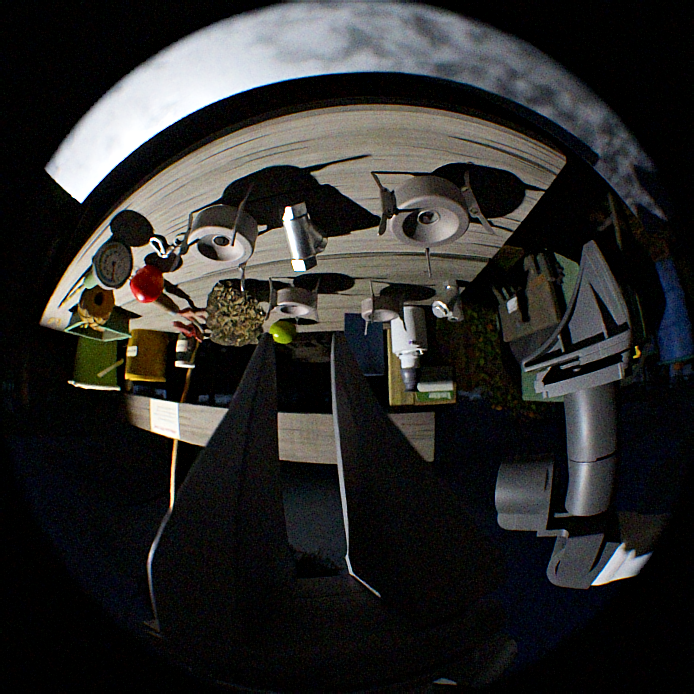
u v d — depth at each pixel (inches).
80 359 13.78
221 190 5.37
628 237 19.83
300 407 904.99
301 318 20.77
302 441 22.92
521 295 22.53
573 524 2.93
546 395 4.98
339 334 2.67
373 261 11.13
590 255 3.25
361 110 3.15
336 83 9.68
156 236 6.46
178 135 10.94
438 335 152.24
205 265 10.00
